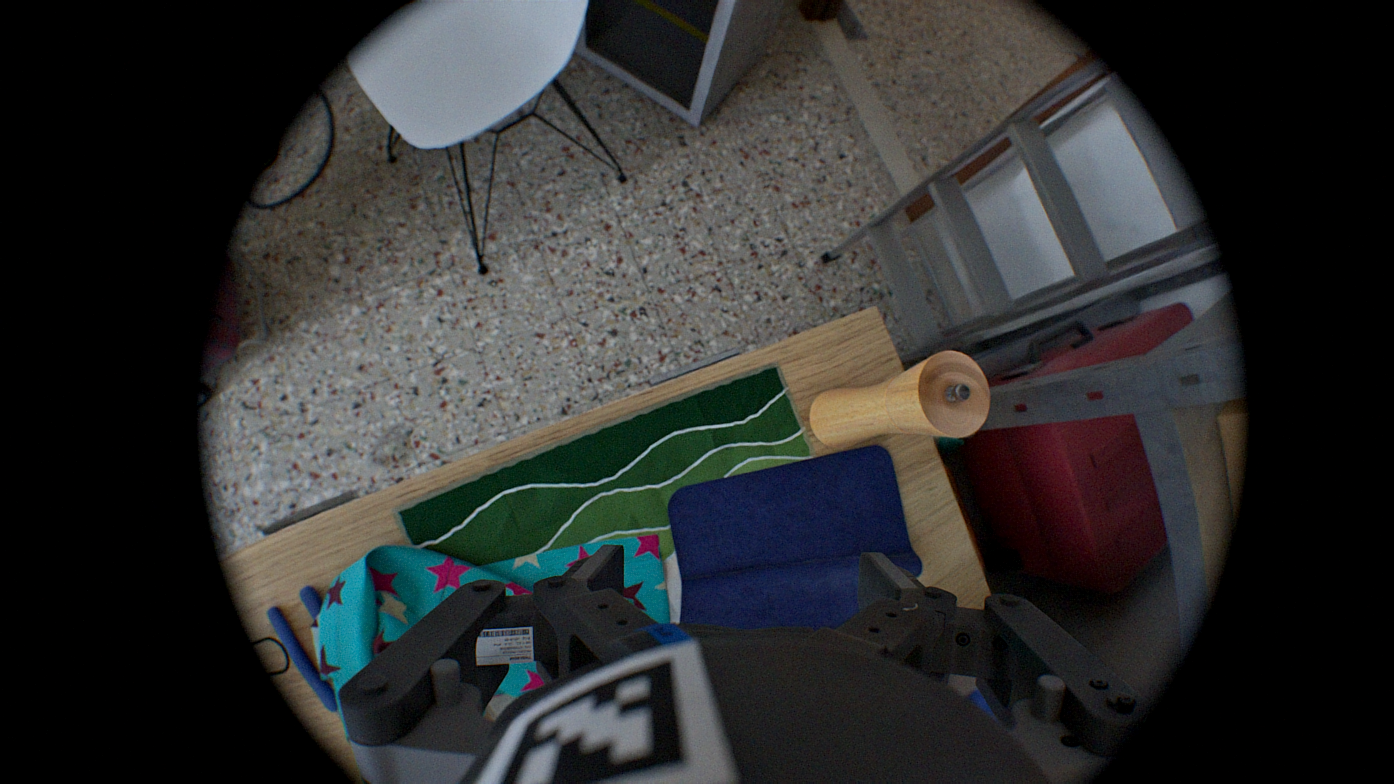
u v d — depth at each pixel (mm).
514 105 824
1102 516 598
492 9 852
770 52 1535
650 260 1341
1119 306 954
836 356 465
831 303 1470
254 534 1002
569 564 380
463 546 363
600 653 82
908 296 1275
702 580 396
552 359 1244
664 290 1342
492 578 354
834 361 464
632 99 1387
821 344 462
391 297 1157
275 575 322
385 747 61
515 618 111
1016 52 1899
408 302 1167
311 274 1108
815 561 423
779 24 1563
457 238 1215
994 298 1073
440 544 359
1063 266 1150
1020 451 661
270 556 323
